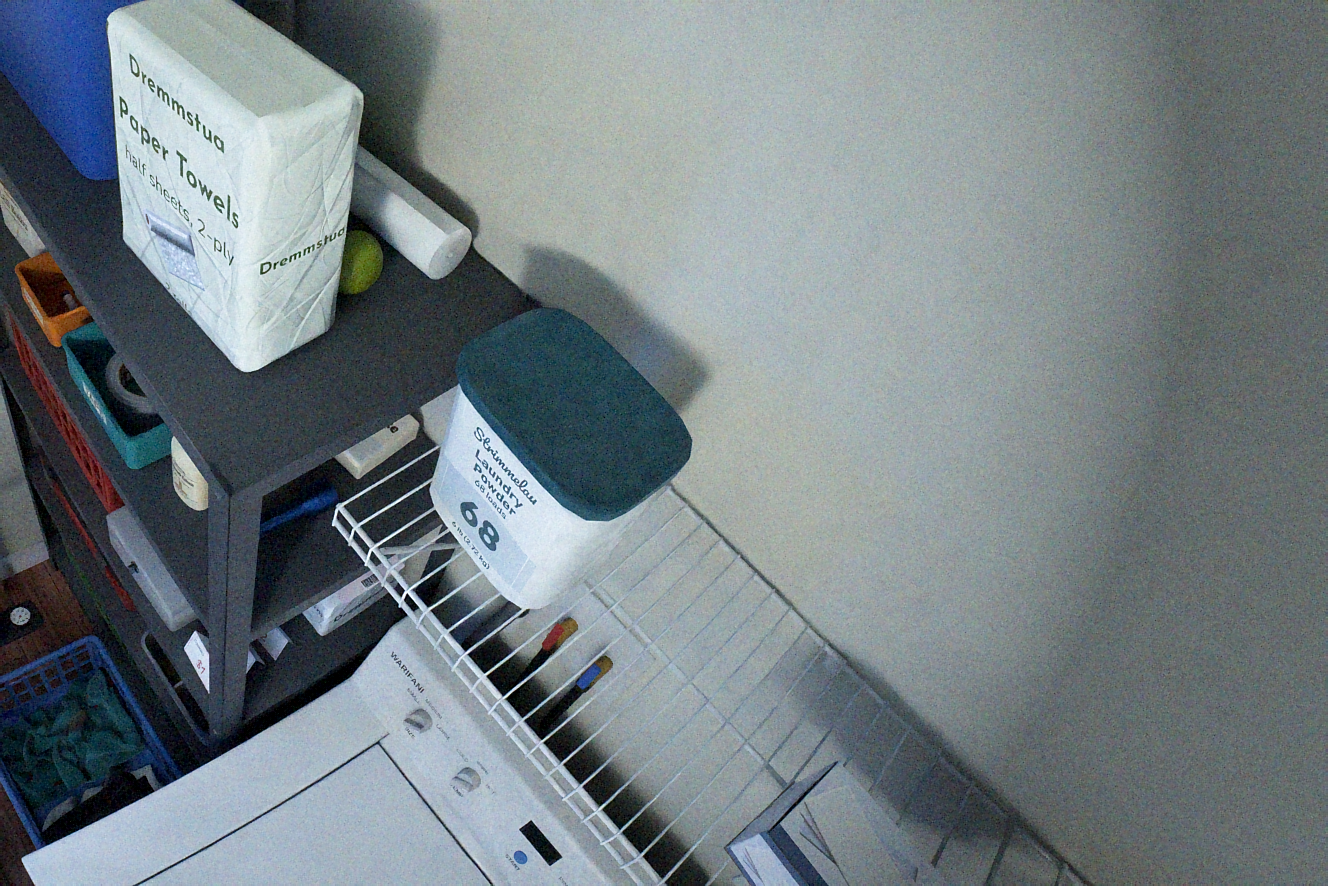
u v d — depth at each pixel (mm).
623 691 951
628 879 841
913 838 617
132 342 862
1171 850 471
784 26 562
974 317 479
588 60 746
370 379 831
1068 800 505
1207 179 355
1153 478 409
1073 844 513
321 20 1086
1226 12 334
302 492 1078
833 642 651
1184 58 348
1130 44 362
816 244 592
